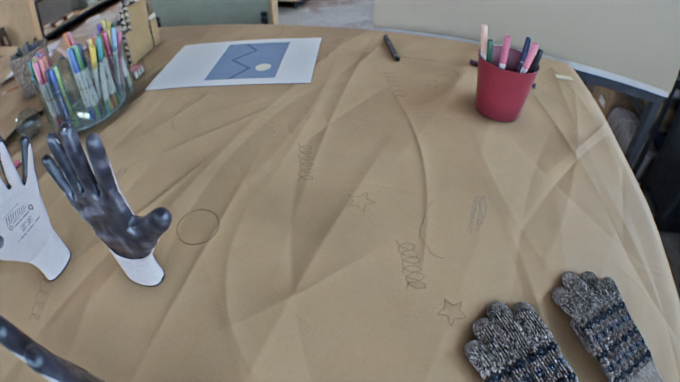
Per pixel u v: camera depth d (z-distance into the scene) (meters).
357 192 0.555
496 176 0.585
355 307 0.412
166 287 0.416
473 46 1.008
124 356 0.333
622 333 0.338
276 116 0.708
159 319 0.380
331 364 0.356
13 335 0.123
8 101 0.848
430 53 0.949
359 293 0.426
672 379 0.277
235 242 0.479
